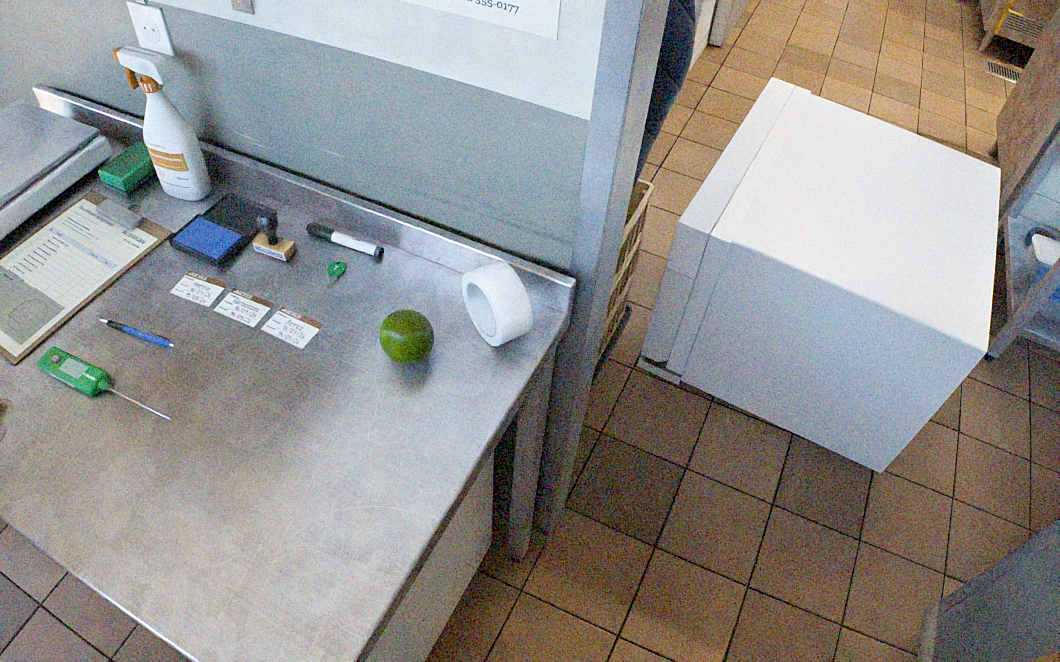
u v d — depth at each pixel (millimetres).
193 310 965
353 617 709
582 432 1937
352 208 1051
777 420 1959
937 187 1845
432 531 781
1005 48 3949
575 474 1851
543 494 1519
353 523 779
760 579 1685
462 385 914
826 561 1723
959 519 1816
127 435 826
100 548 728
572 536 1735
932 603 1654
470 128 889
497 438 889
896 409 1702
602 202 878
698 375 2001
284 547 753
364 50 870
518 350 958
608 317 1802
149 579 712
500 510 1686
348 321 971
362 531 774
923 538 1774
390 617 740
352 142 1003
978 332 1488
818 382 1781
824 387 1781
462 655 1525
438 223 1047
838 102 3234
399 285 1022
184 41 1004
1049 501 1864
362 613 713
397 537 772
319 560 747
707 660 1549
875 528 1789
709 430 1967
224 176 1144
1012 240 2347
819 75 3398
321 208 1086
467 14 766
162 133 1015
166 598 701
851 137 1969
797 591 1668
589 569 1681
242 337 940
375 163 1014
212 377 893
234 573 728
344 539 766
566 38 738
